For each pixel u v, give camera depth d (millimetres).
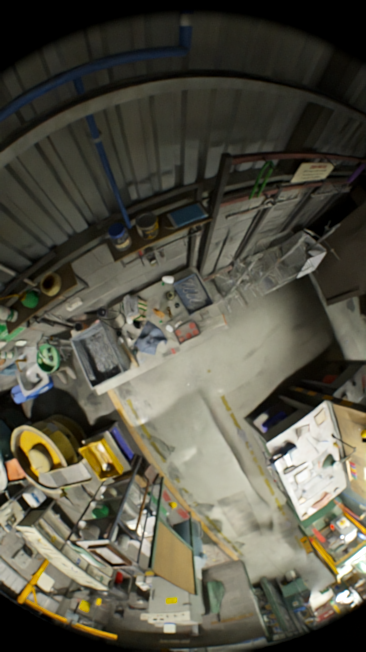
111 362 1650
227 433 2473
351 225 1604
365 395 1730
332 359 2508
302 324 2656
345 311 2717
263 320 2634
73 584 1042
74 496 2243
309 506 1573
